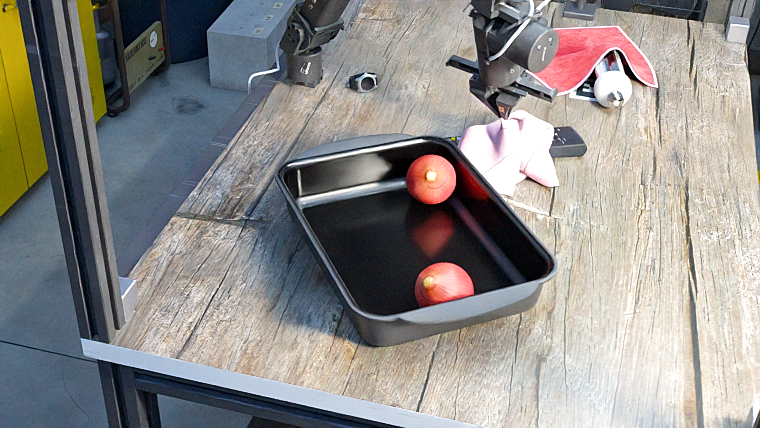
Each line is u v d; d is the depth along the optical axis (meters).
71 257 1.098
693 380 1.141
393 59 1.794
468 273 1.289
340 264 1.297
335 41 1.849
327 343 1.174
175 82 3.206
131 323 1.193
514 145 1.446
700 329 1.214
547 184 1.455
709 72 1.788
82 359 2.156
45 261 2.427
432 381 1.127
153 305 1.221
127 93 2.949
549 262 1.210
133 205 2.633
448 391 1.115
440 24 1.925
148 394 1.256
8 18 2.388
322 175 1.403
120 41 2.852
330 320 1.208
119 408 1.246
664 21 1.967
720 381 1.141
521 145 1.456
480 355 1.165
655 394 1.121
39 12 0.938
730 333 1.209
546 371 1.146
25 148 2.558
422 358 1.158
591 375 1.143
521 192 1.450
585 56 1.740
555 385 1.128
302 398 1.125
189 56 3.317
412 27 1.909
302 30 1.618
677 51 1.856
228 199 1.414
